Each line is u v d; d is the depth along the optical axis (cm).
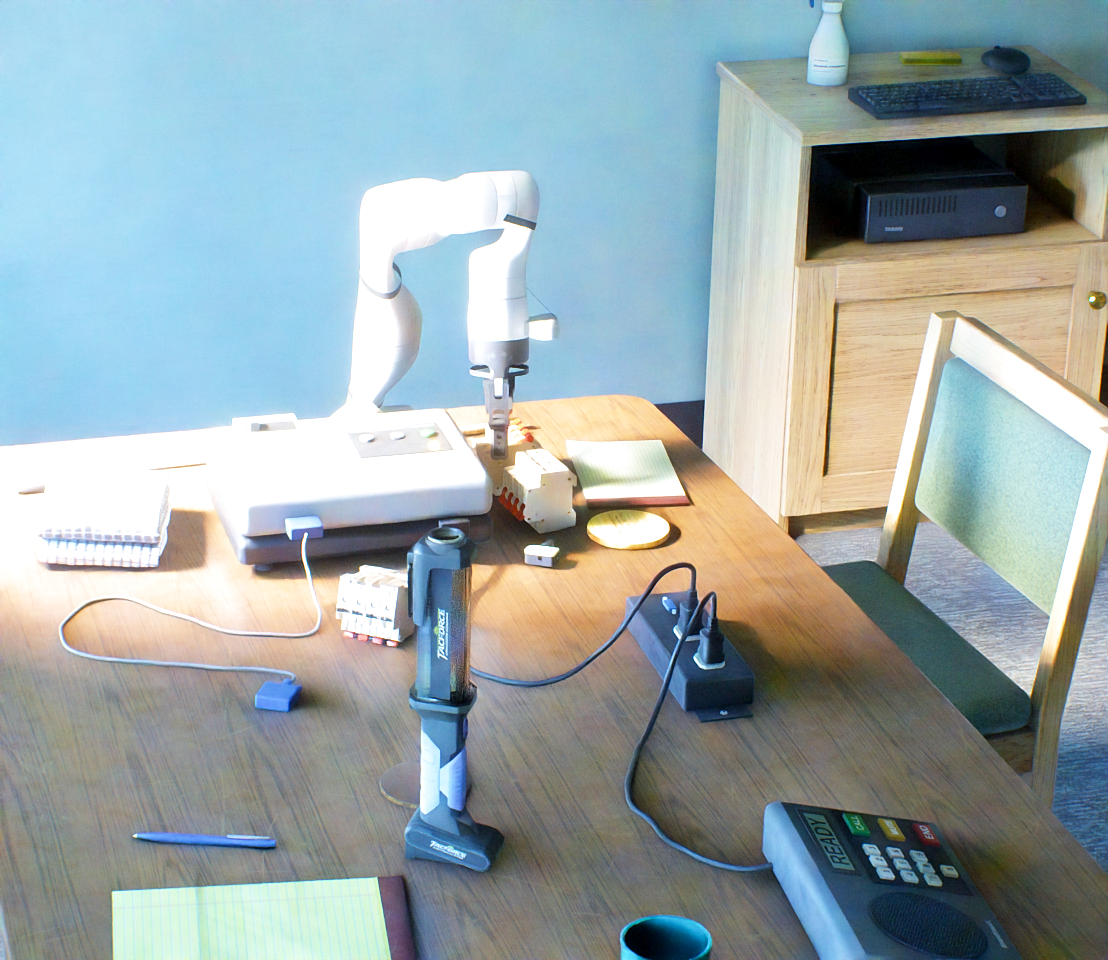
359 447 366.2
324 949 282.8
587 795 311.5
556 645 342.5
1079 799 462.8
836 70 536.2
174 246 538.4
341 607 340.3
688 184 561.6
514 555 364.2
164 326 543.9
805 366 529.7
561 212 556.7
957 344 413.7
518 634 344.8
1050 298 539.0
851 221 535.7
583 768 316.6
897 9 559.4
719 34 551.4
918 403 418.8
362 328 414.1
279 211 541.3
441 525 359.0
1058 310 540.5
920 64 551.3
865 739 324.0
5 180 525.0
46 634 341.8
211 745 319.2
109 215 532.7
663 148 557.3
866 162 544.7
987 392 405.3
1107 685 497.7
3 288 532.6
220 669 334.7
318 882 293.7
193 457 388.8
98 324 540.2
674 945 273.2
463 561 284.8
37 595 350.9
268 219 541.3
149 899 290.1
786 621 349.6
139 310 541.3
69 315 538.0
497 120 546.0
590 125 551.4
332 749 319.0
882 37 560.8
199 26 523.8
